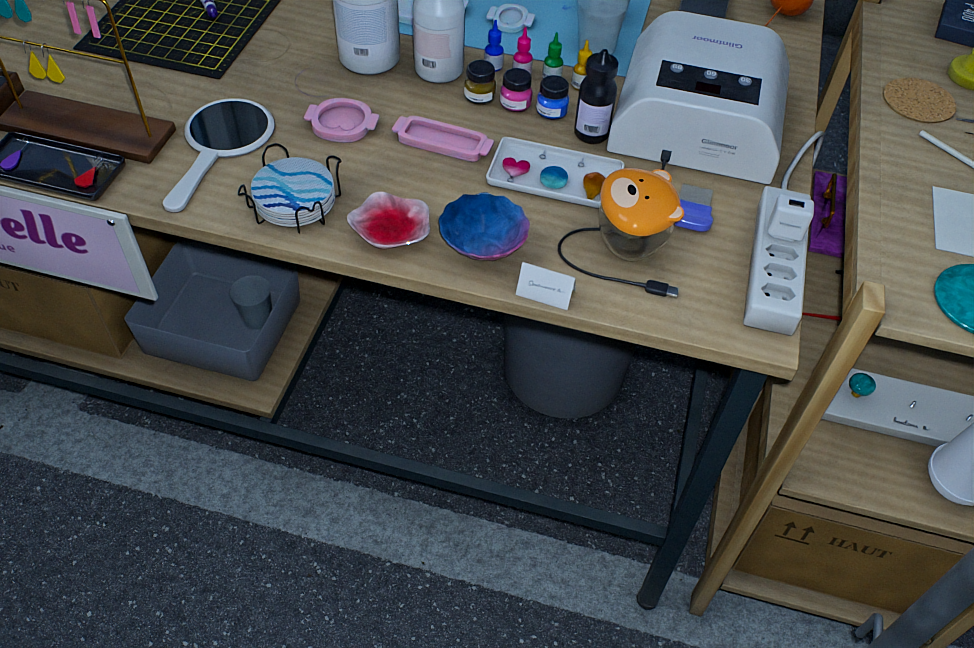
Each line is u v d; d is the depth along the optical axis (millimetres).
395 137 1152
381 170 1112
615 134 1123
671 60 1116
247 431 1451
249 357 1418
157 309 1524
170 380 1472
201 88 1199
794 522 1283
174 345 1448
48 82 1195
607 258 1033
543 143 1155
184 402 1468
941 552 1241
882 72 1176
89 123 1125
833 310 1367
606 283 1009
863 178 1046
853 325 917
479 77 1164
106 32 1265
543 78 1167
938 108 1129
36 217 1092
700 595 1473
